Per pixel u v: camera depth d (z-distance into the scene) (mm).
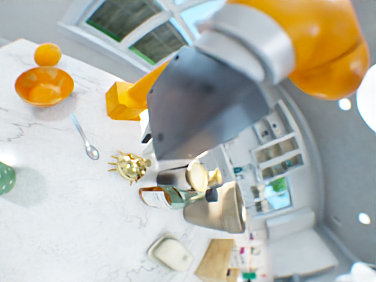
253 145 2004
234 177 1676
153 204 203
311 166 1233
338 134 569
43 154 74
